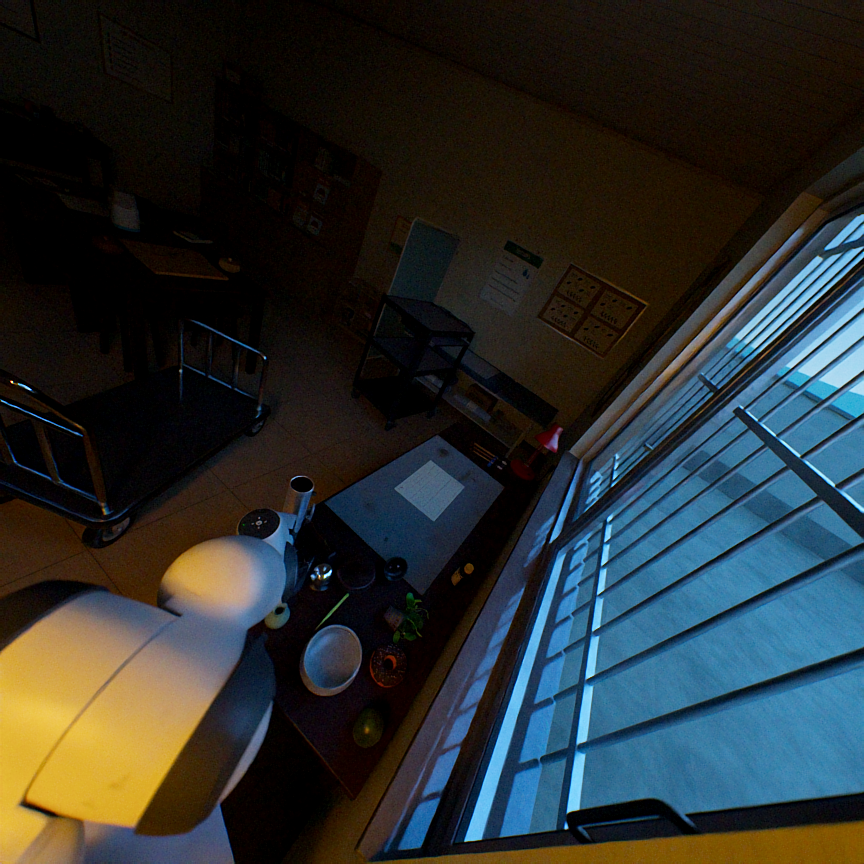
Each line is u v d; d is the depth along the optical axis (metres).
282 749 1.212
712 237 2.567
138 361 2.039
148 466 1.505
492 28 2.241
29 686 0.195
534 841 0.365
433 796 0.565
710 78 1.654
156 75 3.756
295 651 0.841
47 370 1.980
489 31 2.293
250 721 0.234
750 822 0.224
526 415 3.120
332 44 3.539
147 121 3.924
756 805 0.230
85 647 0.214
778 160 1.955
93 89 3.492
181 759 0.205
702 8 1.341
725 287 1.396
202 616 0.280
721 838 0.161
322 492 2.172
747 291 1.342
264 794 1.114
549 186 2.983
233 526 1.752
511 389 3.379
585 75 2.180
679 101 1.933
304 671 0.772
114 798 0.195
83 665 0.208
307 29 3.622
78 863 0.212
